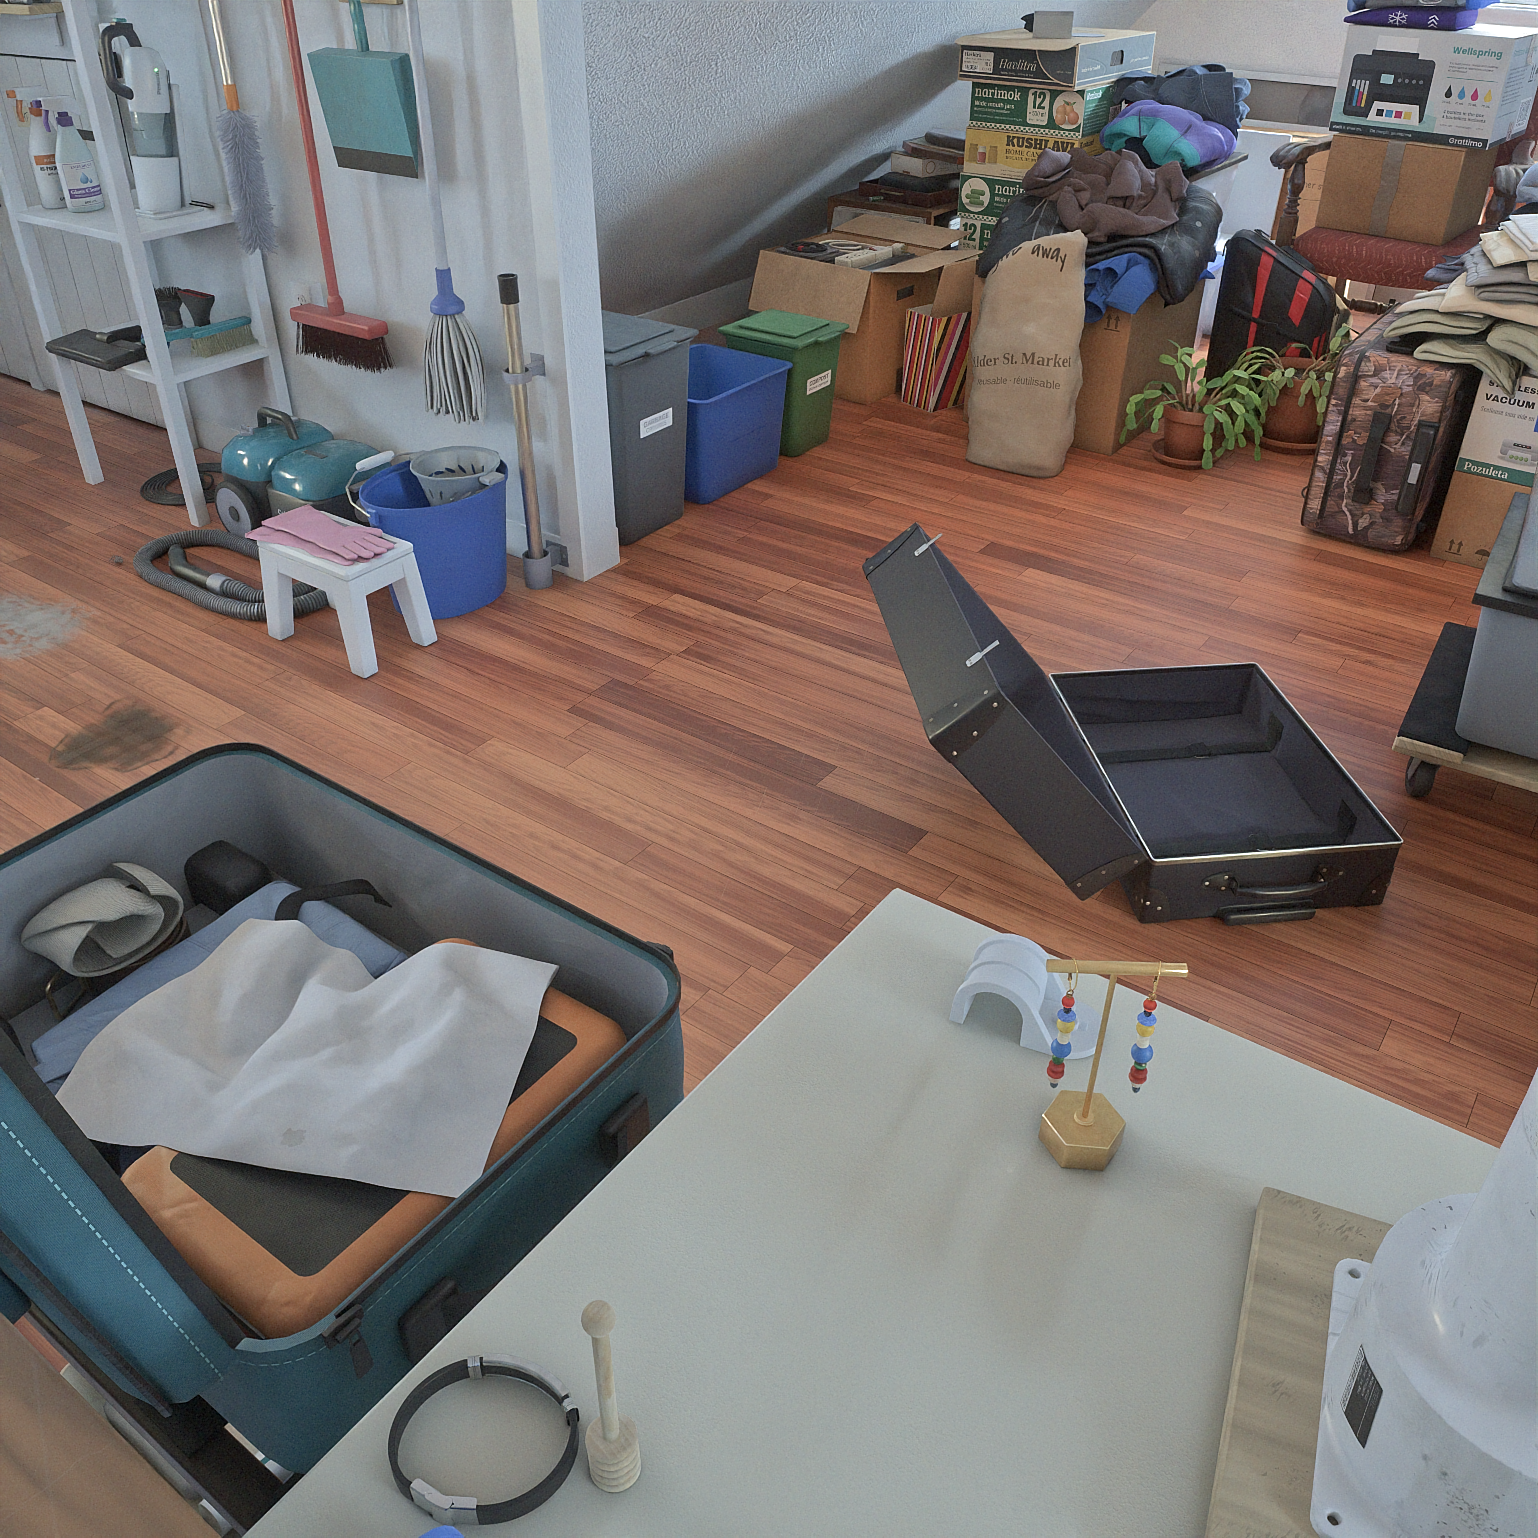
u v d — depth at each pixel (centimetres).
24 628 269.3
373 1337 71.1
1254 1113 66.7
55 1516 17.4
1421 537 306.8
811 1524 49.9
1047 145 379.7
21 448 355.4
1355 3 357.4
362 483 289.4
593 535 283.6
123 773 225.4
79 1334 56.3
